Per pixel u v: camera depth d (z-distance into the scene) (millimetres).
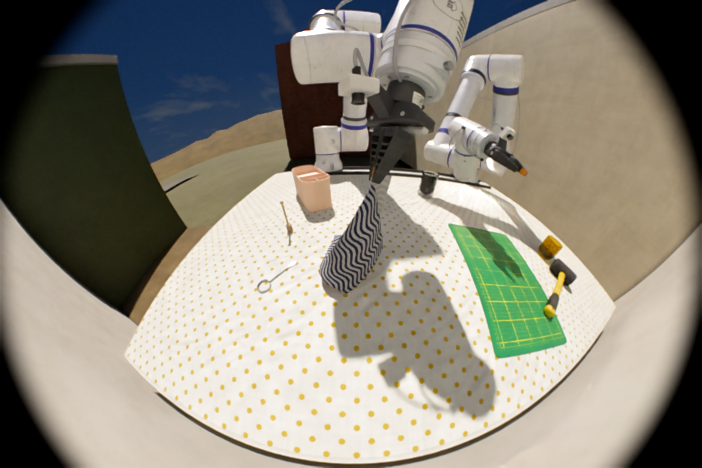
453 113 424
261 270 338
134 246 1076
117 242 796
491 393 119
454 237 418
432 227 461
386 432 113
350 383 172
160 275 1258
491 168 679
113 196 672
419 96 117
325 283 287
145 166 1086
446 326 227
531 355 137
